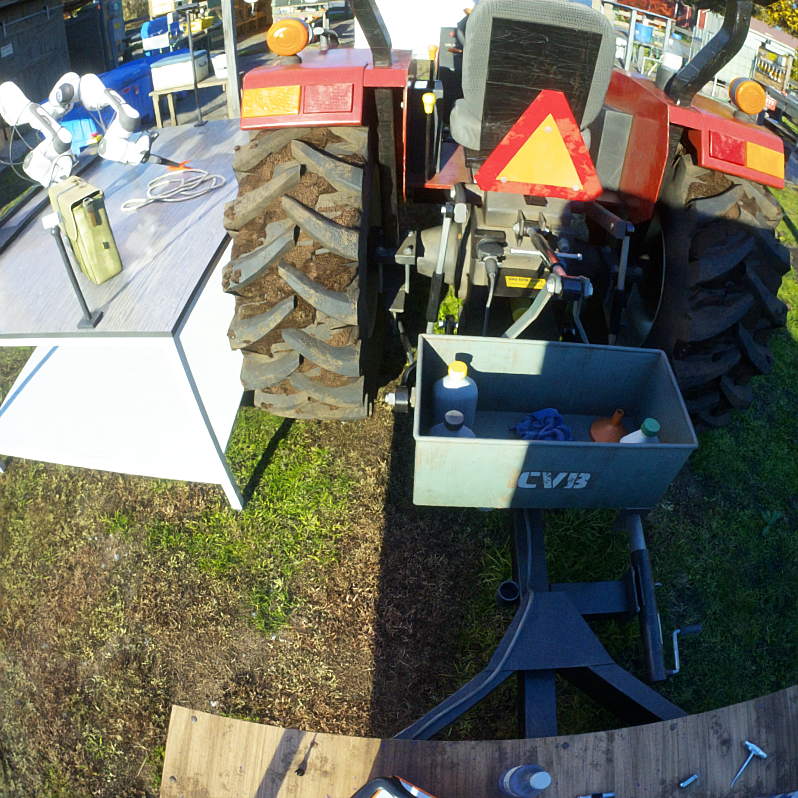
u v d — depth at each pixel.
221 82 4.196
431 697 1.366
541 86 1.243
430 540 1.744
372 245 1.782
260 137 1.314
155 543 1.685
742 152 1.159
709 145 1.173
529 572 1.218
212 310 2.217
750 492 1.840
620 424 1.296
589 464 1.045
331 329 1.407
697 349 1.380
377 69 1.166
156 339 1.196
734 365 1.388
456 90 2.238
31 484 1.796
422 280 2.738
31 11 5.024
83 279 1.333
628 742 0.786
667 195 1.421
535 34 1.092
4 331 1.179
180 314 1.209
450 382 1.185
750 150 1.153
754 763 0.689
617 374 1.251
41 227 1.615
